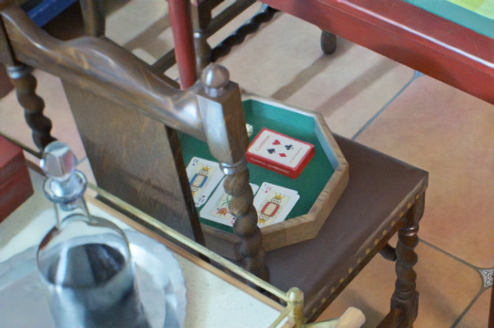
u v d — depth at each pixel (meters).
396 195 1.880
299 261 1.767
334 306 2.307
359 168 1.894
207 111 1.331
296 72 2.767
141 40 2.839
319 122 1.901
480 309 2.308
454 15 1.751
